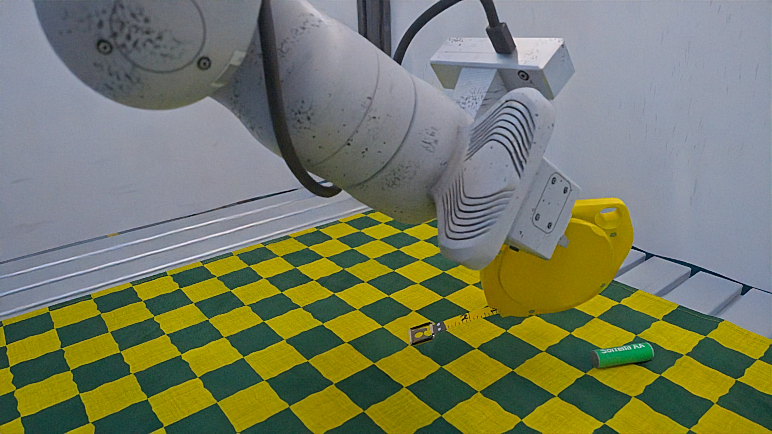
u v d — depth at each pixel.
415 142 0.255
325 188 0.271
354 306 0.533
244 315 0.524
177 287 0.583
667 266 0.593
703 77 0.538
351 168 0.250
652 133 0.594
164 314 0.531
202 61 0.173
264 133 0.236
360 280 0.584
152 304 0.550
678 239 0.600
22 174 0.656
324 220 0.768
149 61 0.166
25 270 0.639
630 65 0.594
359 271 0.605
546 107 0.249
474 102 0.312
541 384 0.414
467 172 0.258
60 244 0.704
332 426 0.379
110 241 0.714
